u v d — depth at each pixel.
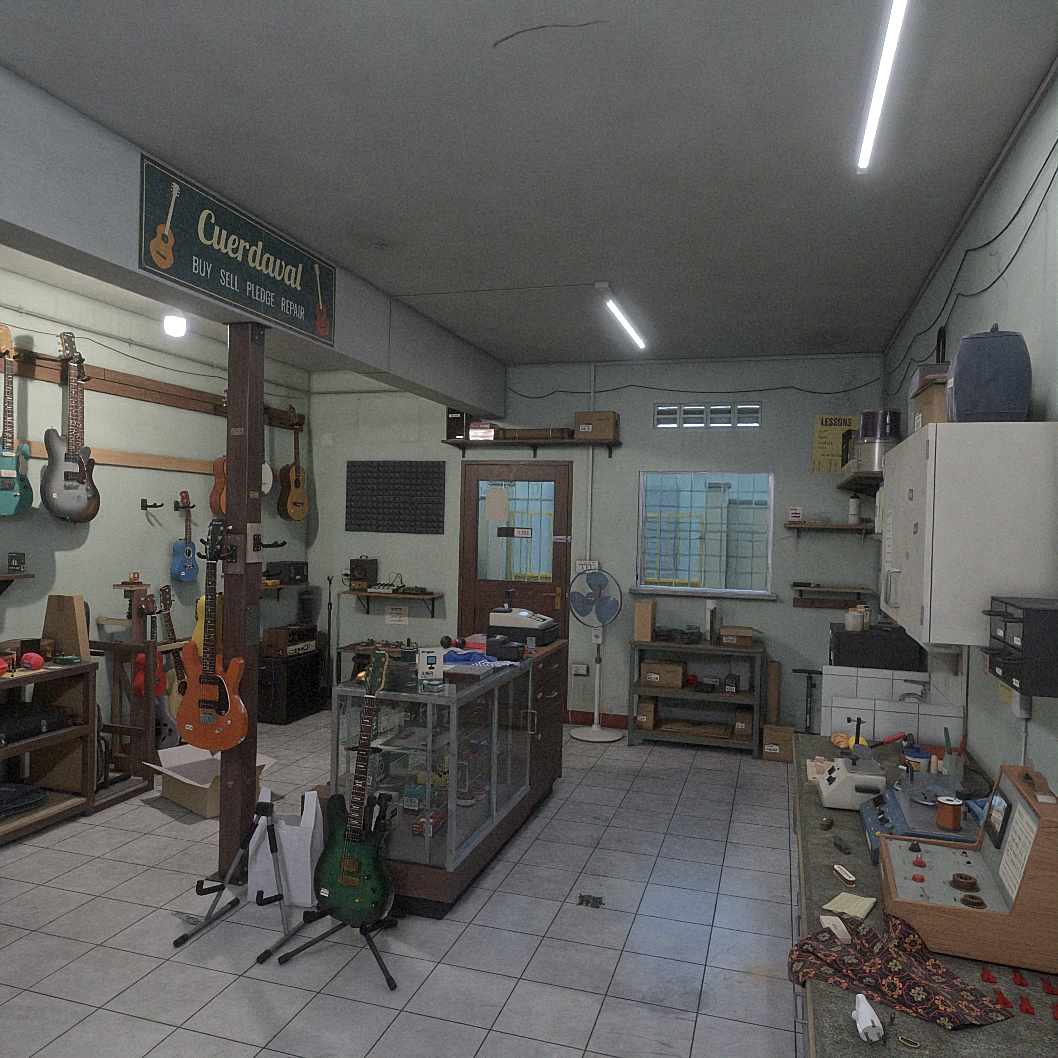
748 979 2.886
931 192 3.042
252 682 3.610
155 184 2.905
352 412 7.021
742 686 5.875
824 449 5.916
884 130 2.578
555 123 2.586
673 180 2.992
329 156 2.864
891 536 2.799
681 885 3.628
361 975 2.853
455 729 3.212
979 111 2.447
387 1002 2.698
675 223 3.419
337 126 2.642
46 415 4.598
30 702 4.318
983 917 1.505
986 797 2.256
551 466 6.514
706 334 5.393
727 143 2.692
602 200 3.194
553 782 4.673
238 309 3.367
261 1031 2.531
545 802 4.656
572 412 6.458
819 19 2.024
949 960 1.520
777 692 5.912
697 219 3.368
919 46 2.126
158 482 5.439
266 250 3.534
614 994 2.777
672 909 3.400
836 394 5.891
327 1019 2.599
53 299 4.620
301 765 5.232
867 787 2.275
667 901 3.471
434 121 2.592
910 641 3.844
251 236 3.433
